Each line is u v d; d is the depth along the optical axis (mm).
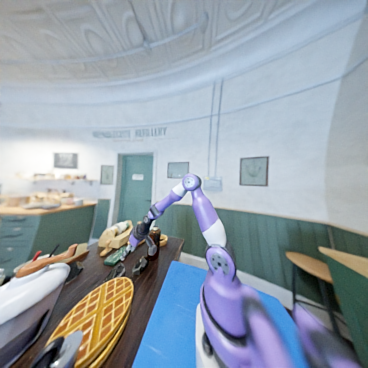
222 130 1738
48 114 2779
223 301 263
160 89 2023
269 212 1525
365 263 883
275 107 1582
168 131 2008
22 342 377
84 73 2113
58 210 1903
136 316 402
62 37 1767
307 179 1457
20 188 2860
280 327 386
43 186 2731
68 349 273
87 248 751
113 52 1754
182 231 1827
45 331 411
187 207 1822
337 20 1496
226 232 1639
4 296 350
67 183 2590
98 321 373
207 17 1405
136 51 1677
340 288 935
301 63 1561
